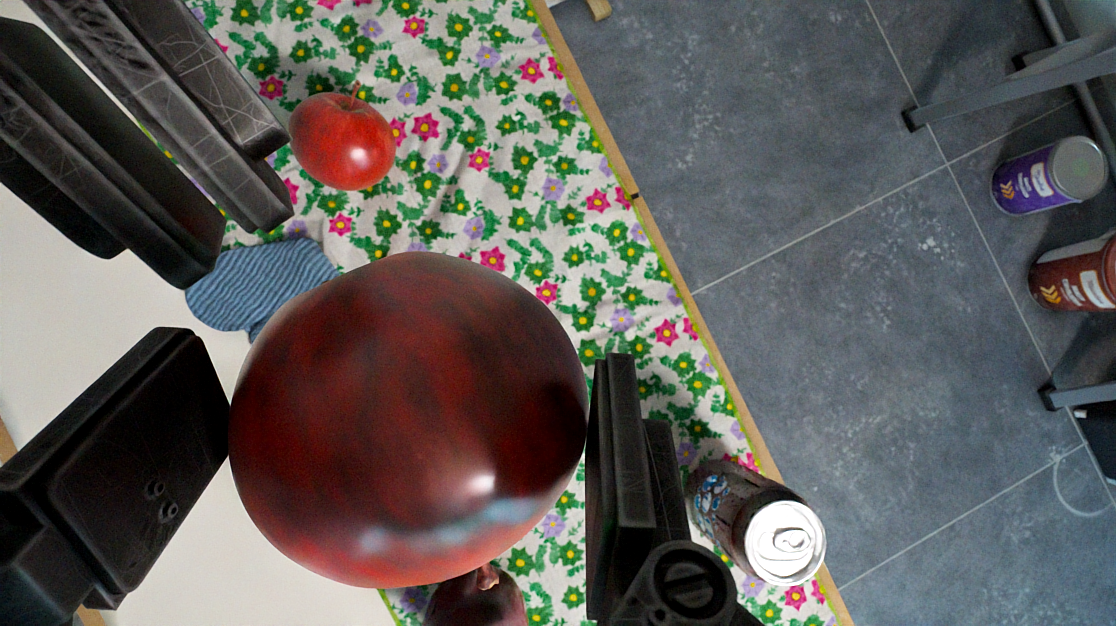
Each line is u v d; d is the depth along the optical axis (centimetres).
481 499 9.3
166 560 43.4
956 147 139.3
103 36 6.6
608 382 9.8
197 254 8.1
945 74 139.8
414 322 9.4
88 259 43.7
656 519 8.3
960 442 136.2
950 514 135.2
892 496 133.9
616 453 8.3
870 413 134.2
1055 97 142.6
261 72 45.5
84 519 8.2
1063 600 137.2
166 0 7.4
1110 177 143.2
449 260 11.1
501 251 46.7
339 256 45.5
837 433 133.2
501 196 47.0
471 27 47.3
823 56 136.8
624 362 10.1
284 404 9.3
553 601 45.8
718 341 131.2
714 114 133.4
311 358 9.3
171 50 7.6
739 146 133.7
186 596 43.4
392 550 9.3
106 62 6.7
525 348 10.1
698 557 7.4
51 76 7.3
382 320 9.4
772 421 131.7
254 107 8.3
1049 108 142.3
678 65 133.0
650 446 9.5
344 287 10.1
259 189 8.0
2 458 42.5
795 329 133.2
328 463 8.9
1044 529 137.4
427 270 10.5
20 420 42.7
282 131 8.7
